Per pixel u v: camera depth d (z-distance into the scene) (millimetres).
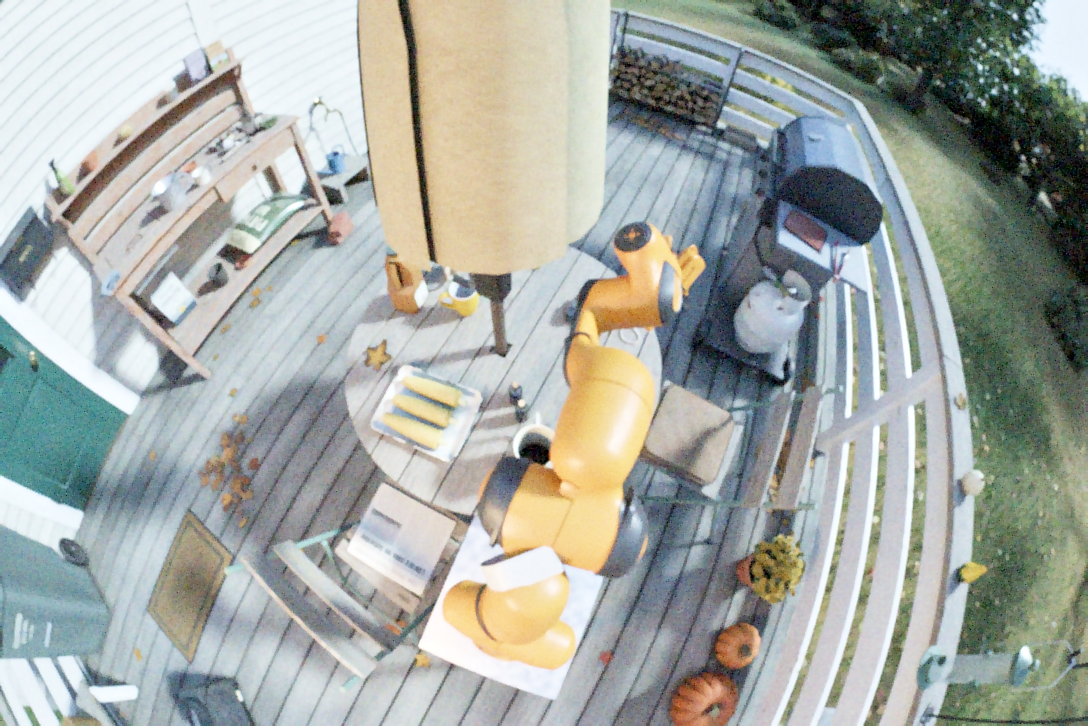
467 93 362
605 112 522
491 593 437
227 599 1235
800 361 2150
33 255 604
